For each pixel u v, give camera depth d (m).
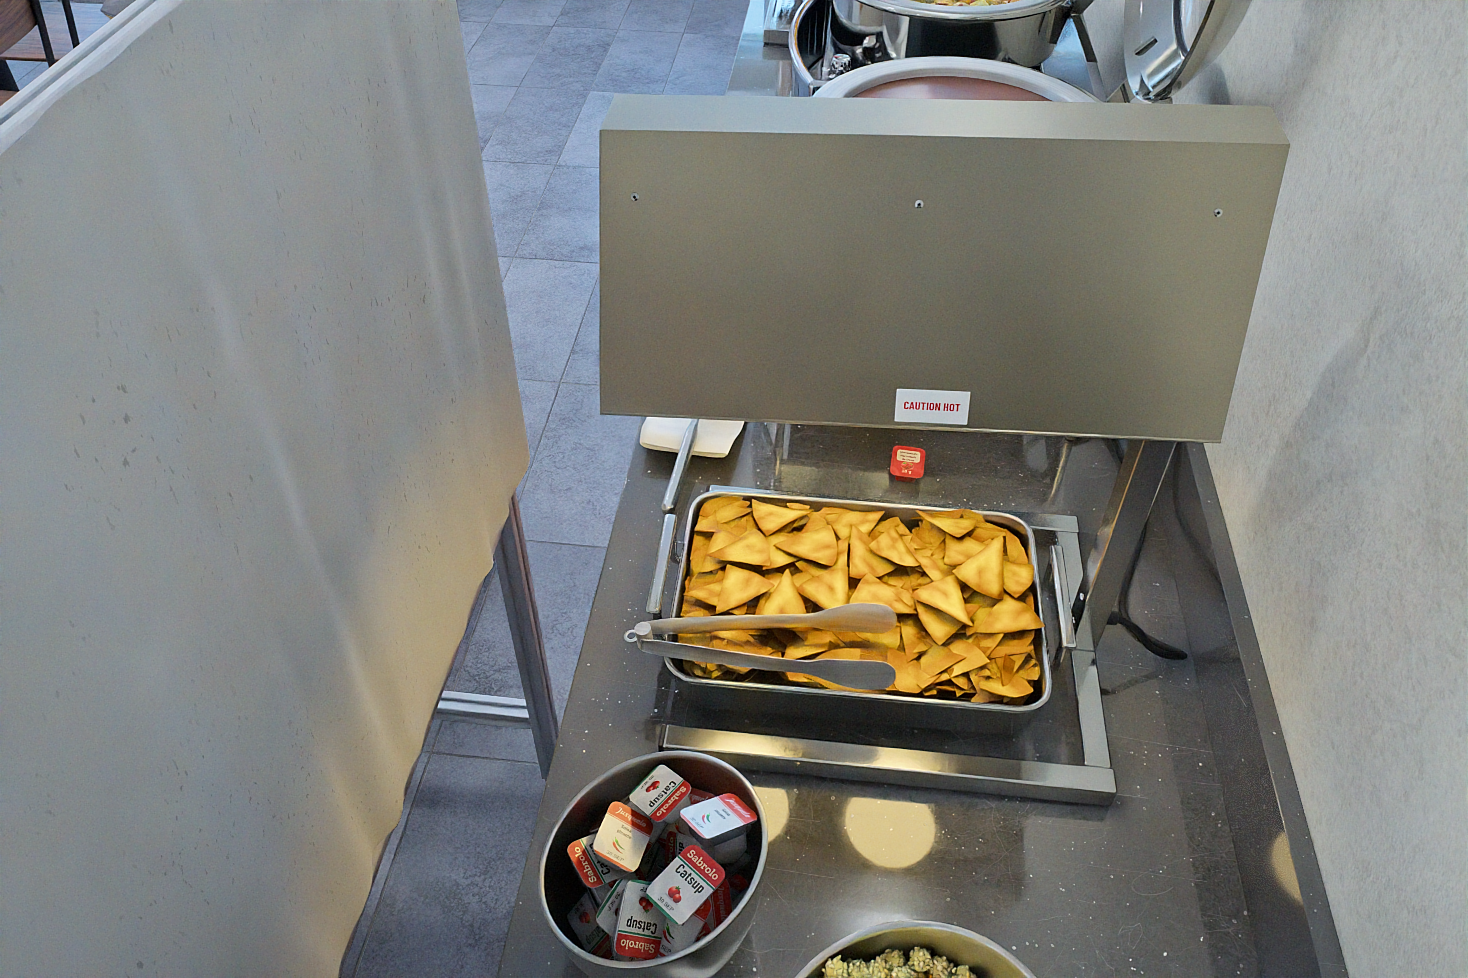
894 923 0.683
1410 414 0.763
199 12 0.676
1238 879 0.933
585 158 3.705
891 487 1.263
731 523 1.140
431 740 2.115
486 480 1.362
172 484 0.692
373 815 1.090
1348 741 0.810
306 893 0.950
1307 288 0.948
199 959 0.778
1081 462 1.295
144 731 0.682
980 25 1.491
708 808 0.820
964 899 0.920
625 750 1.017
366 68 0.919
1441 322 0.733
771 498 1.161
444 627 1.250
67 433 0.596
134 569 0.666
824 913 0.910
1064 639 1.006
